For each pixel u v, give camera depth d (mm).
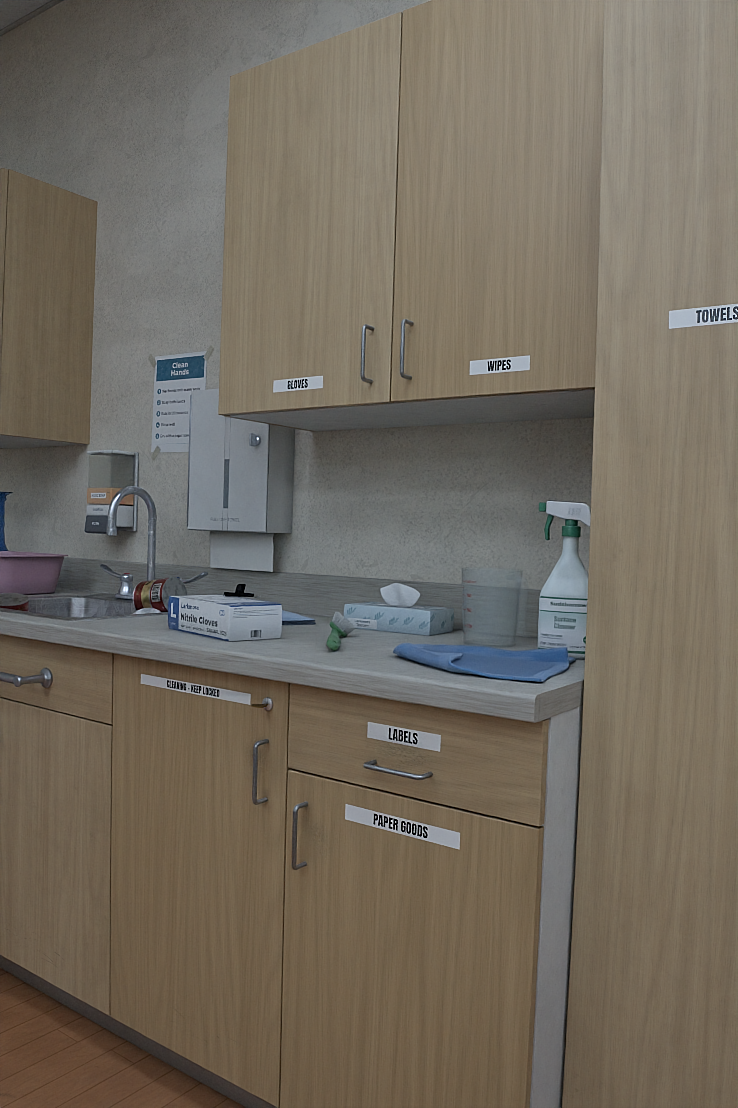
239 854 1542
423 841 1319
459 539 1968
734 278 1166
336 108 1747
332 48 1752
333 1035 1422
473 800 1269
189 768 1614
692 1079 1201
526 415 1790
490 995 1253
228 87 2381
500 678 1287
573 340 1460
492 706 1205
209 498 2283
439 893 1303
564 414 1755
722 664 1180
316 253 1778
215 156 2410
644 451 1241
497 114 1537
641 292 1241
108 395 2681
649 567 1238
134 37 2614
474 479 1945
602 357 1276
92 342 2726
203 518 2296
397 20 1659
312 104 1783
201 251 2442
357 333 1719
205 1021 1598
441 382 1609
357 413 1844
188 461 2326
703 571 1194
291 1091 1477
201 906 1600
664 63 1216
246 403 1893
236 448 2225
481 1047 1262
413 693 1280
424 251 1628
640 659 1246
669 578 1222
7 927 1976
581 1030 1298
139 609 2216
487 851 1256
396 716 1346
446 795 1295
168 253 2522
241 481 2216
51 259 2591
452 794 1289
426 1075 1317
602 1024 1279
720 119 1173
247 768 1529
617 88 1256
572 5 1452
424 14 1624
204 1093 1681
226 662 1501
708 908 1190
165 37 2532
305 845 1454
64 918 1847
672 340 1216
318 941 1439
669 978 1221
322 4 2187
